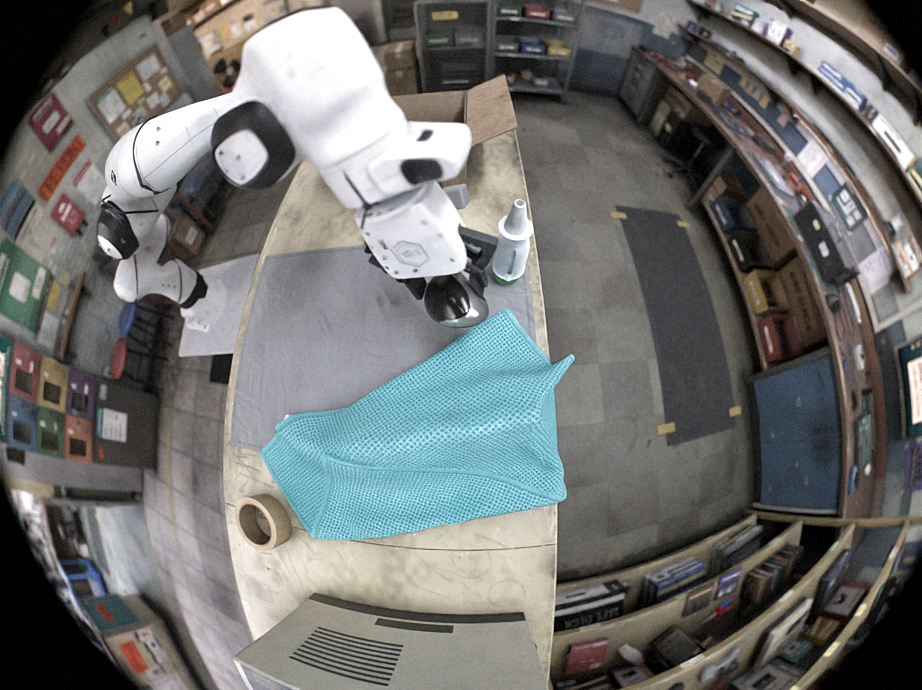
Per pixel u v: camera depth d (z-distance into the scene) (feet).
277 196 6.106
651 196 6.124
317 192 2.012
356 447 1.039
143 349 4.110
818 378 2.451
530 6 5.089
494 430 1.086
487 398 1.204
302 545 1.102
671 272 5.269
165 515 2.931
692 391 4.348
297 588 0.976
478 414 1.130
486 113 1.603
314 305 1.633
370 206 0.710
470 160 2.113
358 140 0.558
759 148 3.919
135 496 2.850
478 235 0.958
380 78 0.513
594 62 7.038
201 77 4.068
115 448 2.275
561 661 1.574
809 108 2.217
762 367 4.035
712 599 1.664
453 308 1.124
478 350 1.500
